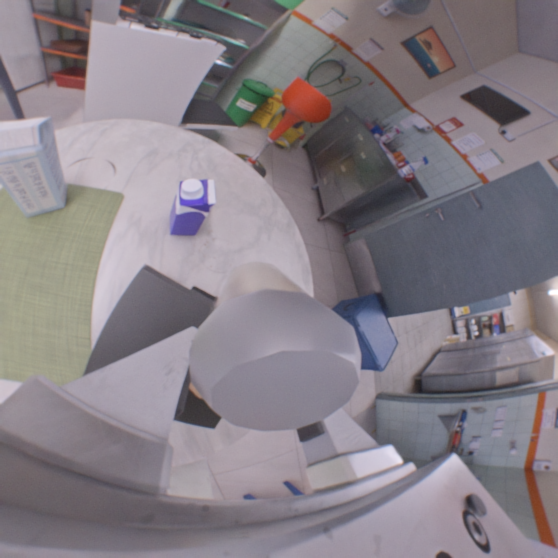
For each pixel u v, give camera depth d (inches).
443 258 48.98
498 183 34.01
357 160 60.16
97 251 7.40
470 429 25.66
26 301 3.48
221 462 20.83
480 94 31.49
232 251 13.30
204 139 15.21
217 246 12.67
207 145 15.20
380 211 67.37
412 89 52.75
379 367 45.25
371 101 64.26
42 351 3.31
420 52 29.69
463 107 41.64
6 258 2.80
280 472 25.17
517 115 22.89
